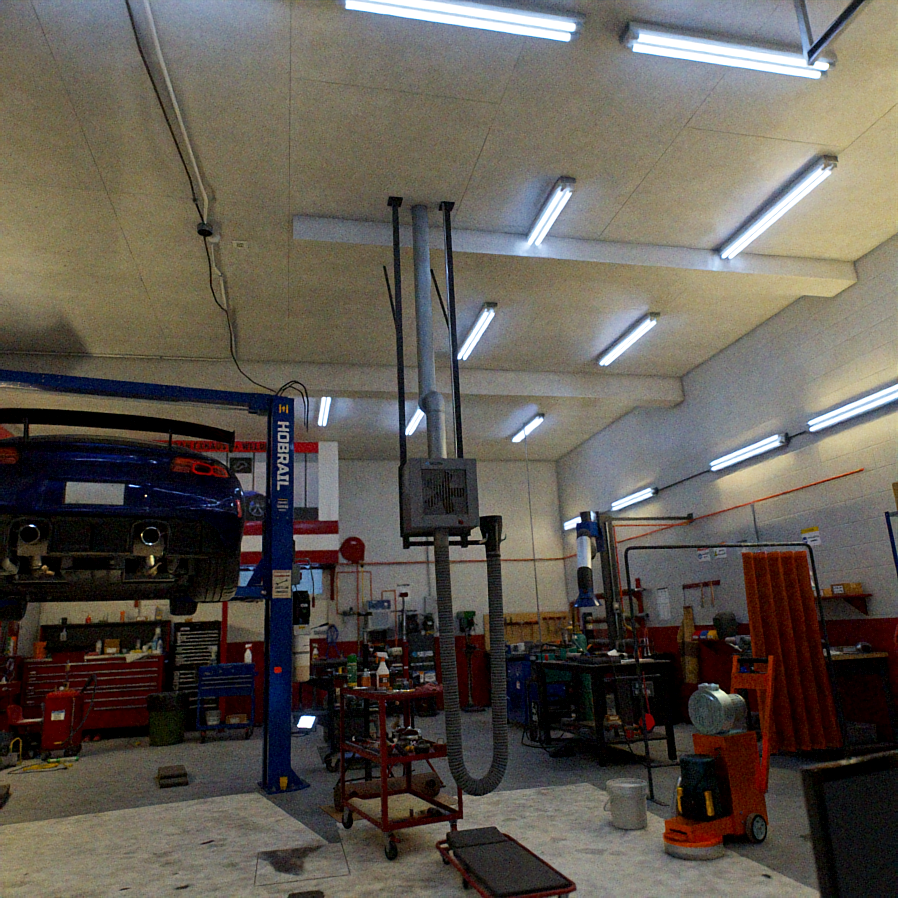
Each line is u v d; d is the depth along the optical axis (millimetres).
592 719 7913
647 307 6906
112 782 6644
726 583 7956
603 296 6631
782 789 5126
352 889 3515
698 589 8495
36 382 5984
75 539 4013
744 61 3828
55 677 9745
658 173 4855
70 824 5111
